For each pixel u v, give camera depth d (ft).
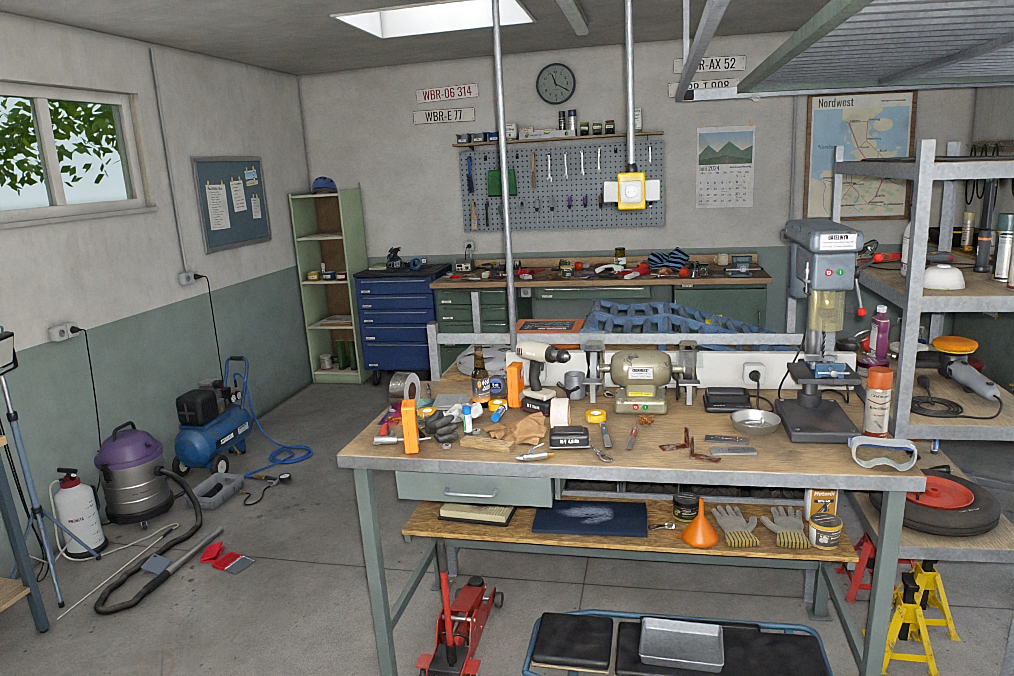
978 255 6.812
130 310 12.044
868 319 16.301
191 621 8.614
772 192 16.027
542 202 17.192
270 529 10.880
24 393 9.894
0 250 9.490
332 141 18.045
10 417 8.818
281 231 17.087
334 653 7.923
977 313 14.635
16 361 9.055
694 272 14.903
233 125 15.040
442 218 17.954
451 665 7.220
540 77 16.420
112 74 11.522
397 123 17.540
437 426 6.527
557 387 8.038
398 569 9.597
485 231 17.709
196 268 13.851
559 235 17.405
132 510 10.856
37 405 10.118
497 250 17.861
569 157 16.754
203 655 7.963
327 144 18.097
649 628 7.534
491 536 7.613
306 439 14.614
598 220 17.009
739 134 15.843
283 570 9.701
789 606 8.276
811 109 15.318
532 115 16.760
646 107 16.138
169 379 13.060
